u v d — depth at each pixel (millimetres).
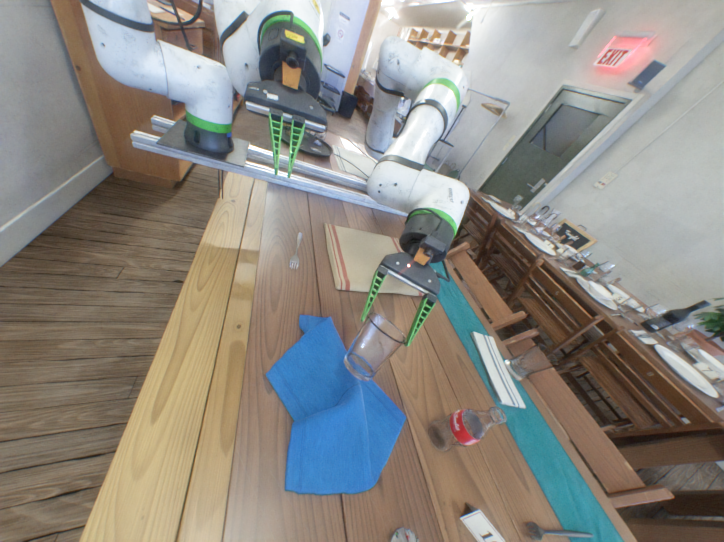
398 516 360
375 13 5324
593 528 467
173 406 570
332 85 6079
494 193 4082
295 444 361
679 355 1388
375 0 5177
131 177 1613
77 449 740
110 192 1483
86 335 943
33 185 1096
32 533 621
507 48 4481
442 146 5801
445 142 4464
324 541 312
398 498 375
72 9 1073
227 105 760
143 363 951
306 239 749
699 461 1121
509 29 4496
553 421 624
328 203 979
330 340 500
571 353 2056
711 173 2233
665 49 2490
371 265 780
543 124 3492
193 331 704
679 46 2407
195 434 551
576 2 3516
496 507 424
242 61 437
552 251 1878
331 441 381
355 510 345
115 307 1050
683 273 2301
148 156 1545
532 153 3582
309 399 420
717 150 2221
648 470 1656
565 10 3639
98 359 906
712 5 2261
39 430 738
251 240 1069
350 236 855
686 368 1253
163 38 1194
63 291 1017
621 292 1832
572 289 1545
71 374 850
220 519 480
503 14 4665
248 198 1286
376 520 347
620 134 2814
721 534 1056
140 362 949
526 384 683
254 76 454
